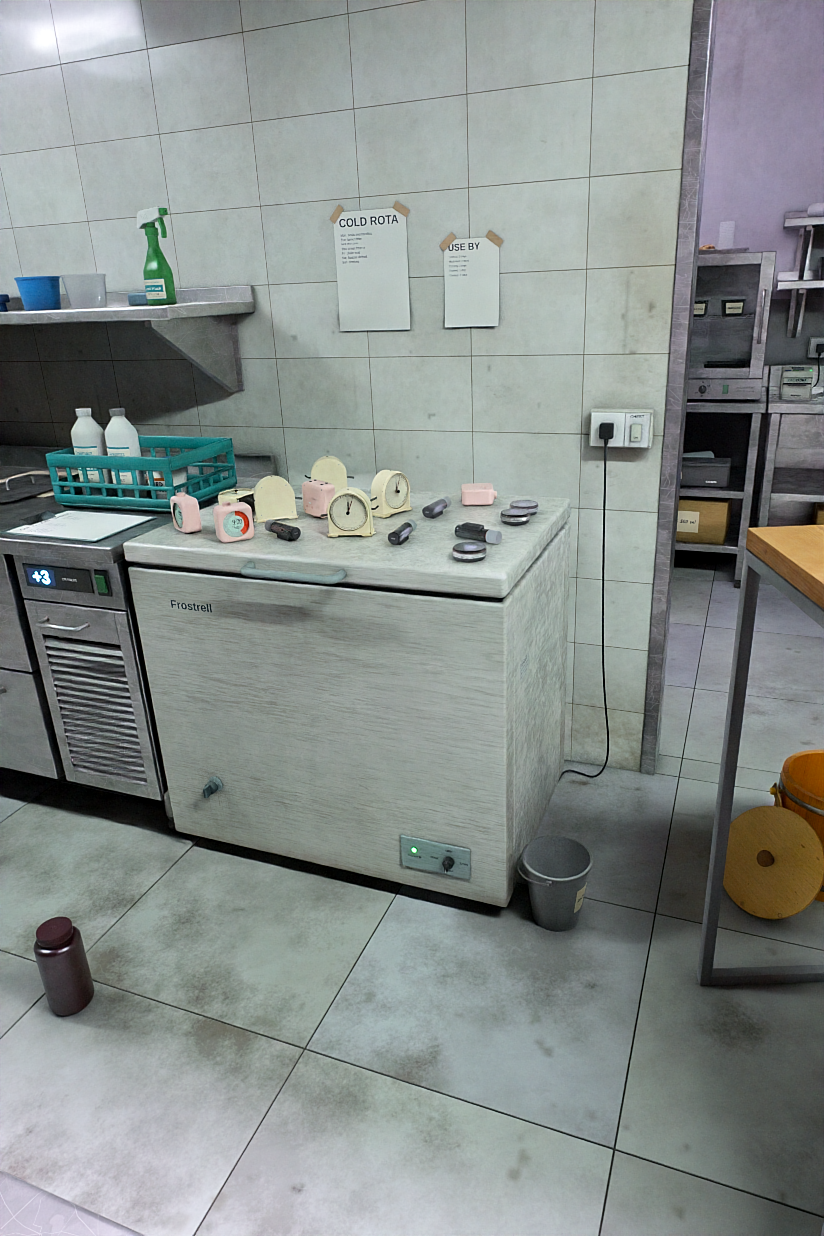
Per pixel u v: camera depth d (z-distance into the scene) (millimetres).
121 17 2202
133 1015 1705
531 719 1921
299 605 1779
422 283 2168
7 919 1987
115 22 2213
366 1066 1571
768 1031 1605
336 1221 1312
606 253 1981
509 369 2167
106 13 2213
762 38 3555
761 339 3445
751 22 3549
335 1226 1305
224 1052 1613
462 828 1840
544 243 2023
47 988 1677
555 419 2170
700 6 1736
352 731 1853
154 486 2136
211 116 2211
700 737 2632
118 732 2142
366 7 1977
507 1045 1601
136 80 2251
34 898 2053
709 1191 1330
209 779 2074
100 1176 1395
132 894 2052
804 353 3929
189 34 2153
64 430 2788
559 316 2073
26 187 2498
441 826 1860
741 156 3737
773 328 3939
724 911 1911
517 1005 1688
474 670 1678
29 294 2197
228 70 2150
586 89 1873
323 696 1848
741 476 3969
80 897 2049
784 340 3940
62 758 2251
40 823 2348
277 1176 1382
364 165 2112
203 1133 1459
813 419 3480
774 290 3881
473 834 1834
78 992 1695
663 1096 1488
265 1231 1302
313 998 1727
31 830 2318
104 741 2164
